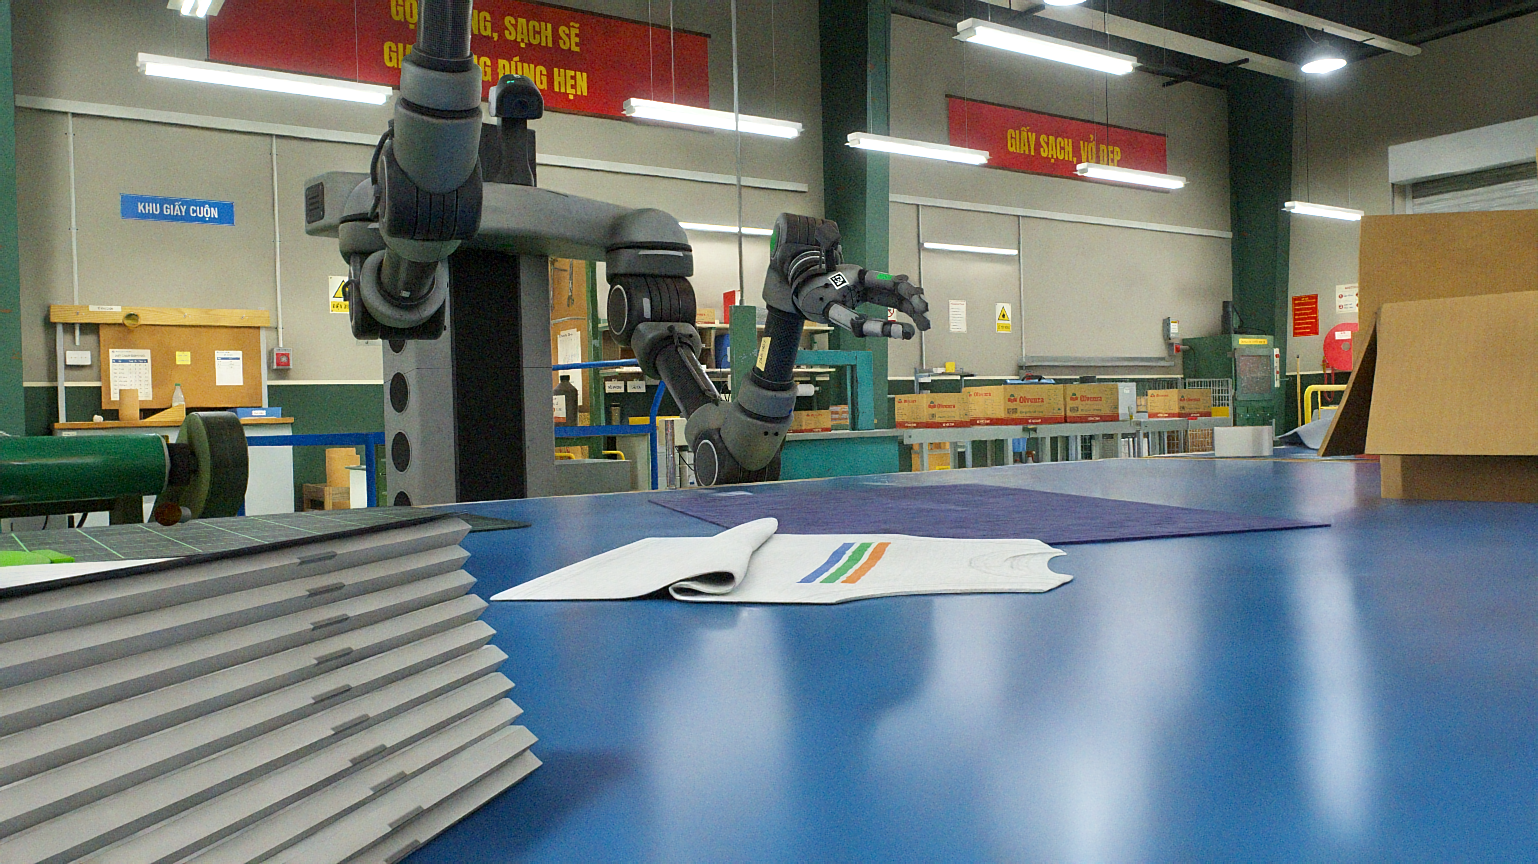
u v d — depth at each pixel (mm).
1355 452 1103
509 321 1838
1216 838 232
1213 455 1921
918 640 442
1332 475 1329
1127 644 423
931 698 352
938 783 272
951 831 241
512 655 436
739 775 282
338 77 7404
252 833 196
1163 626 456
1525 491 930
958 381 10542
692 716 339
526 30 8150
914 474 1607
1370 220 1698
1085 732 311
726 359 8816
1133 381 11687
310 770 212
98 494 1849
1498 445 899
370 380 7523
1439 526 777
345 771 221
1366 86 11888
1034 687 362
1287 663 385
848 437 6022
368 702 234
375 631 244
